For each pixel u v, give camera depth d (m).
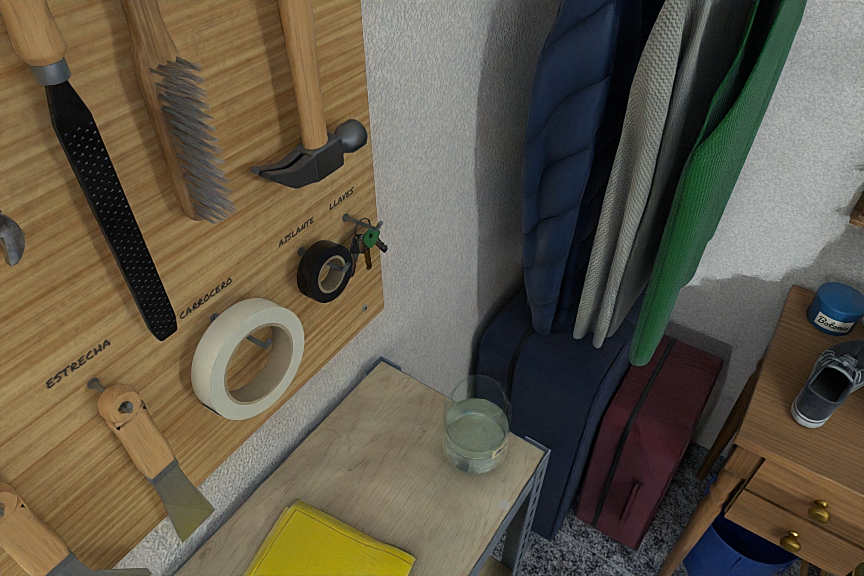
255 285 0.590
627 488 1.406
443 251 0.989
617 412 1.314
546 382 1.190
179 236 0.488
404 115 0.740
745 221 1.297
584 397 1.154
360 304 0.774
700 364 1.398
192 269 0.514
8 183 0.362
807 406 1.009
